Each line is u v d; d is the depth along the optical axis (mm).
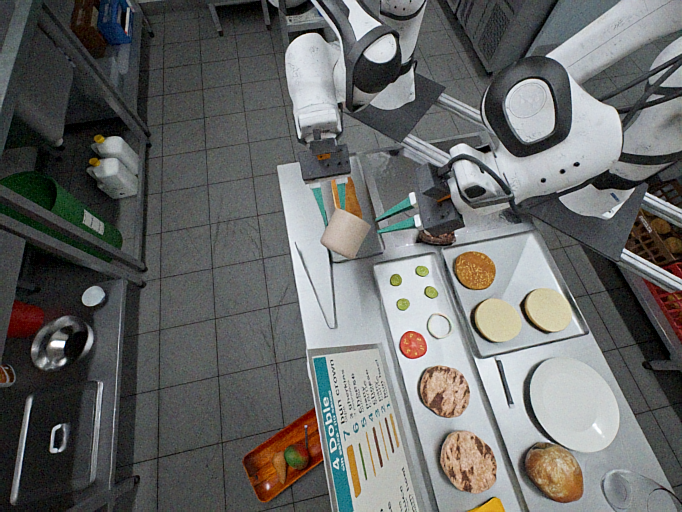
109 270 1407
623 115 2183
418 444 636
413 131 2123
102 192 1926
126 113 1816
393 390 665
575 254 1768
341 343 714
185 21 2585
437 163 906
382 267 785
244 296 1669
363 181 886
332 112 485
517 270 782
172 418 1442
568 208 814
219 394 1482
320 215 846
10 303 941
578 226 793
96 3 2196
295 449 1316
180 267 1733
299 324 1611
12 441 1235
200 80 2313
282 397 1477
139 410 1454
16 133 1230
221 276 1713
